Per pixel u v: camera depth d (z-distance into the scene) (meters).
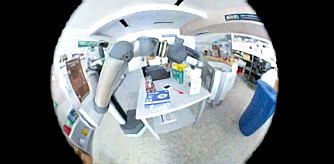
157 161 0.441
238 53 1.677
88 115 0.614
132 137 0.792
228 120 0.713
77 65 0.614
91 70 0.274
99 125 0.845
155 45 0.192
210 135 0.646
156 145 0.687
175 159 0.454
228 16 0.680
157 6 1.197
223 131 0.592
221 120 0.791
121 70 0.158
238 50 1.614
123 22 1.702
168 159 0.466
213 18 1.324
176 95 0.592
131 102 1.664
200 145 0.563
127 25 2.081
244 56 1.315
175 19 2.490
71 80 0.410
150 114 0.435
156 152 0.579
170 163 0.403
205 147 0.502
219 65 0.903
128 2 0.705
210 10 1.097
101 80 0.141
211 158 0.296
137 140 0.752
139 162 0.394
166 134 0.855
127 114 0.975
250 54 0.961
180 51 0.188
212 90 0.948
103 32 1.631
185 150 0.558
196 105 1.304
